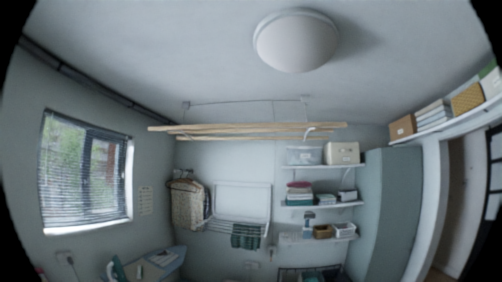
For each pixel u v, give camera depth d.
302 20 0.361
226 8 0.368
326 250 1.267
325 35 0.387
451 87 0.399
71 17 0.151
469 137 0.558
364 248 0.909
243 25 0.442
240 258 1.395
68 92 0.468
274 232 1.411
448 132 0.522
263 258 1.360
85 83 0.538
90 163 0.749
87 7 0.171
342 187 1.389
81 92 0.580
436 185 0.615
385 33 0.347
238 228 1.299
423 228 0.631
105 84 0.688
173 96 0.977
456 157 0.825
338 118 1.325
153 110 1.222
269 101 1.065
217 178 1.622
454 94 0.410
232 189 1.573
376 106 0.970
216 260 1.424
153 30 0.408
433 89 0.525
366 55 0.496
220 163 1.650
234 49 0.567
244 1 0.344
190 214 1.491
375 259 0.749
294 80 0.782
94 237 0.554
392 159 0.907
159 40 0.466
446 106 0.484
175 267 0.935
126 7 0.267
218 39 0.506
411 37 0.298
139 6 0.286
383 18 0.289
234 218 1.487
